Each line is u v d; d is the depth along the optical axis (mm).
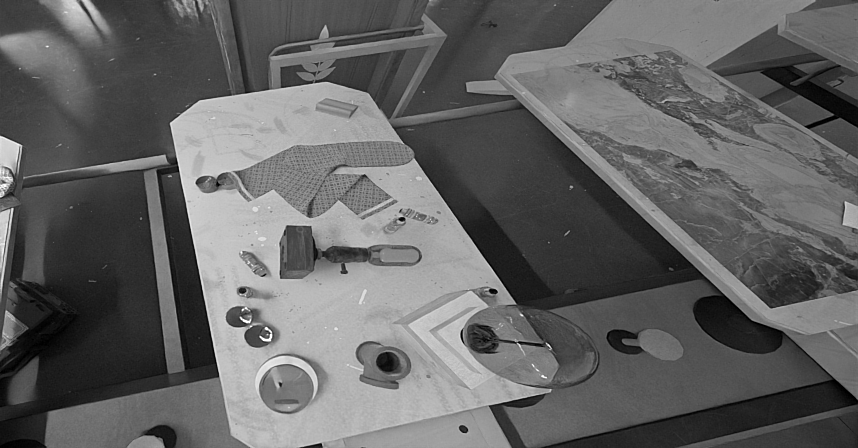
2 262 465
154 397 441
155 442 376
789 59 955
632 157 523
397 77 1918
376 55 1102
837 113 933
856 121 909
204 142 573
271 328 405
